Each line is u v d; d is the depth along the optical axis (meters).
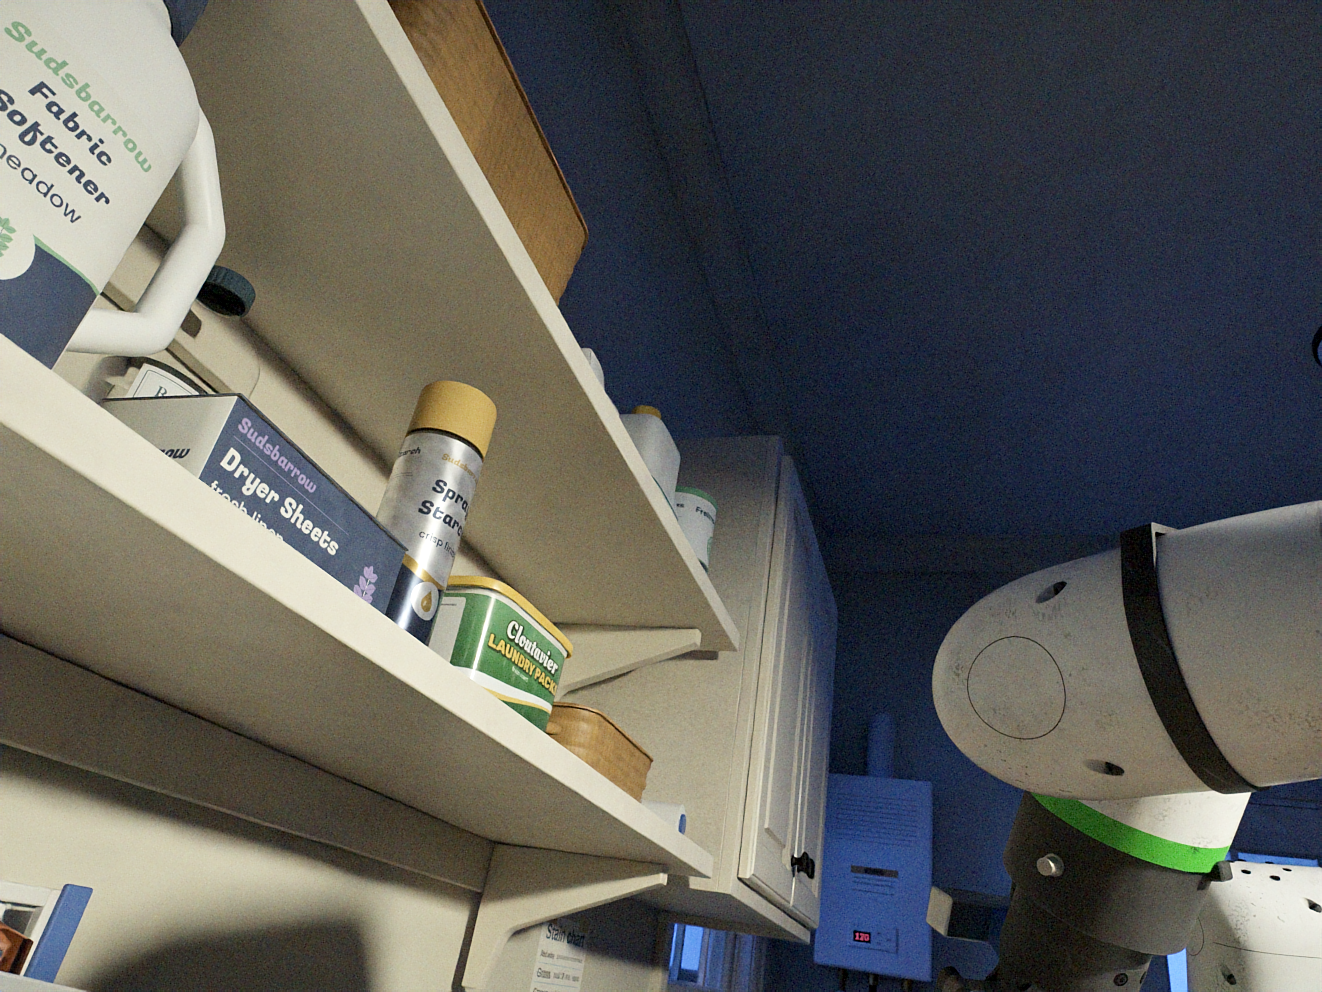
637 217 1.790
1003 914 0.562
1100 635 0.343
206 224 0.489
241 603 0.443
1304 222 1.973
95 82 0.391
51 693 0.607
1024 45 1.726
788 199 2.143
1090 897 0.461
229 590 0.428
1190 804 0.441
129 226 0.413
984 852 2.922
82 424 0.335
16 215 0.357
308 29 0.513
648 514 0.974
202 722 0.727
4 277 0.352
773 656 1.359
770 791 1.331
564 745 0.914
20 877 0.605
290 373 0.828
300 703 0.623
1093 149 1.898
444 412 0.695
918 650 3.335
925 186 2.048
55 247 0.373
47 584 0.467
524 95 0.731
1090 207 2.027
